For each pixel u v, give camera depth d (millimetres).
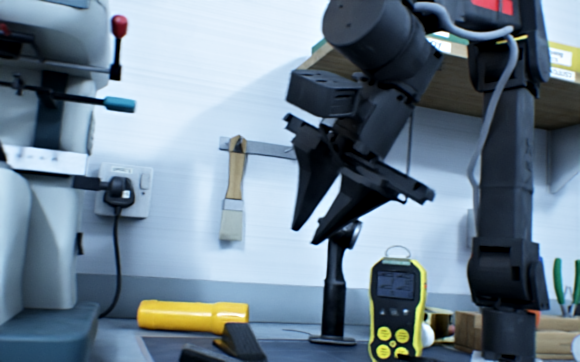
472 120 1189
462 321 810
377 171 465
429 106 1138
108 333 734
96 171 912
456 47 857
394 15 414
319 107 405
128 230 920
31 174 575
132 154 935
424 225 1120
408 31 430
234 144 969
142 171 895
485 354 635
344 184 460
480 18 555
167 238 941
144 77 956
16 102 578
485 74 679
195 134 976
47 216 575
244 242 987
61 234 577
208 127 986
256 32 1037
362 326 1018
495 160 654
